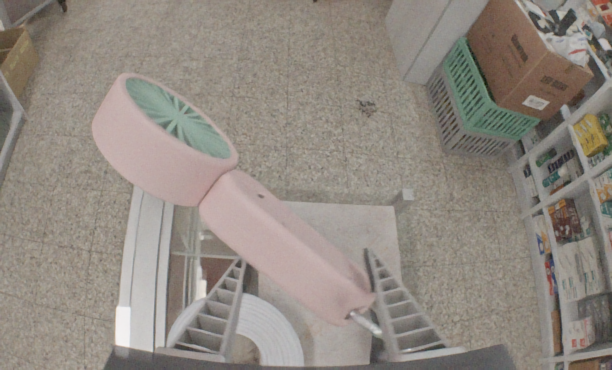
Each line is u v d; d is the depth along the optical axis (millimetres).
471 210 1753
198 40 1877
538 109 1449
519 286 1605
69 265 1150
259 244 165
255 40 1969
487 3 1470
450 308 1468
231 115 1679
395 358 114
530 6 1184
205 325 138
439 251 1595
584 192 1481
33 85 1472
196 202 171
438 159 1857
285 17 2138
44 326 985
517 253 1700
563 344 1331
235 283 161
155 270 420
